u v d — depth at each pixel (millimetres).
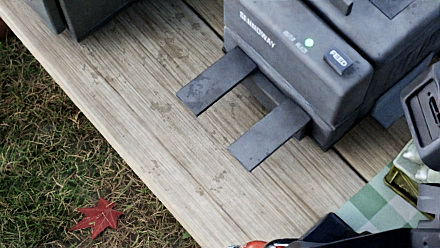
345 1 590
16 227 1436
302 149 692
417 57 671
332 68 590
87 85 720
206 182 680
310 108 657
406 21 602
